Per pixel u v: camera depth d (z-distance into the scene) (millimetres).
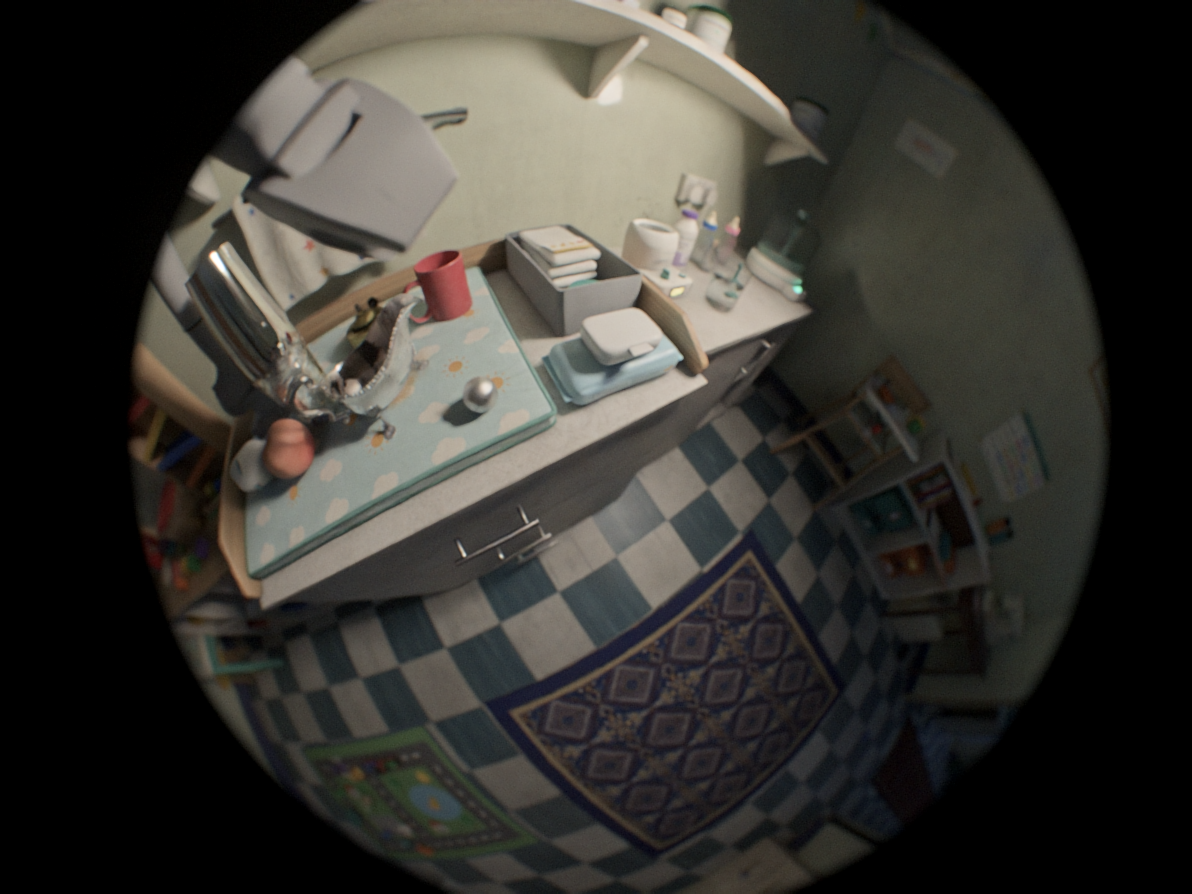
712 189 575
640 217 611
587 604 917
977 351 453
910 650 720
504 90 187
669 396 387
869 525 1125
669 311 400
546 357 351
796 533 1218
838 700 659
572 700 681
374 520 217
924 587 729
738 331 526
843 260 950
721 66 154
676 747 583
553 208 471
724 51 177
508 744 505
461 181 306
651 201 576
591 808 345
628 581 994
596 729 616
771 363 1732
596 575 987
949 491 630
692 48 122
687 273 634
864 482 1192
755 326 558
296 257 151
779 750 526
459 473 273
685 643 873
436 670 618
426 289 289
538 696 665
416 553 304
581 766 495
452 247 411
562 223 518
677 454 1351
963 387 579
